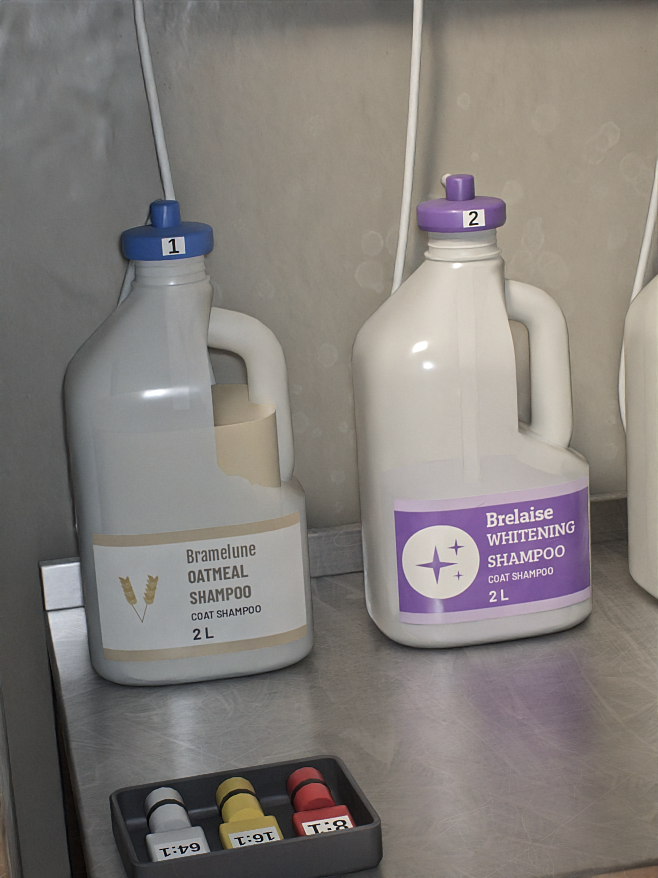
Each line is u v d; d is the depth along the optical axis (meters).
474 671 1.038
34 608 1.196
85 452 1.014
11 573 1.187
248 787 0.863
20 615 1.195
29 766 1.221
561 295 1.215
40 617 1.198
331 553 1.201
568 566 1.073
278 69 1.144
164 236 1.006
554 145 1.190
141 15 1.089
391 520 1.057
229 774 0.881
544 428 1.091
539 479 1.054
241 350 1.044
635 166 1.204
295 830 0.843
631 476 1.130
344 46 1.149
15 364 1.156
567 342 1.084
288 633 1.049
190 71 1.134
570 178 1.197
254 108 1.147
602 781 0.897
